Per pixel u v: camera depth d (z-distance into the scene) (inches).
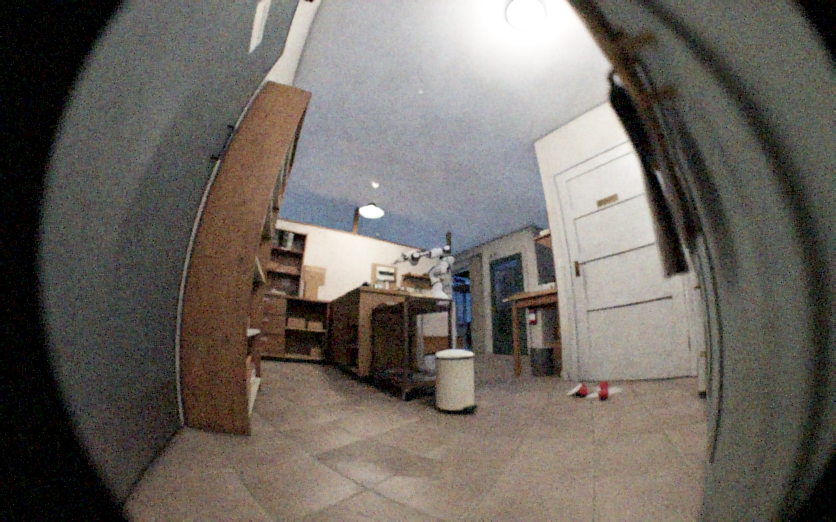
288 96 41.93
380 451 31.09
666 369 53.55
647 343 60.75
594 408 45.52
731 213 4.46
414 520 15.60
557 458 27.14
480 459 29.65
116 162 6.01
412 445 34.49
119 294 8.50
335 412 46.84
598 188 82.63
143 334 12.38
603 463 22.76
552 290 92.87
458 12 51.90
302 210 164.26
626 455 22.89
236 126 33.39
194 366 22.72
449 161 124.71
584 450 27.79
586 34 54.42
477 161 125.03
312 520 12.42
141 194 10.93
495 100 86.77
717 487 4.67
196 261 26.74
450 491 21.34
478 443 35.57
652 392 45.55
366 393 68.18
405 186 145.71
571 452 28.10
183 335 22.74
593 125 85.27
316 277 129.80
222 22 11.76
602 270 77.69
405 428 42.26
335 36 54.41
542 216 187.10
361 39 57.63
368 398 62.66
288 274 123.45
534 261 194.72
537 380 86.09
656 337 58.92
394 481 22.86
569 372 78.87
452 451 32.66
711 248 12.04
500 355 198.01
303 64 61.38
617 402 45.79
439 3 48.73
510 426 42.67
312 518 12.71
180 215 21.04
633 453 22.76
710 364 20.80
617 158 77.10
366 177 134.04
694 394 34.57
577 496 17.32
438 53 66.31
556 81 75.42
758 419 2.25
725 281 8.74
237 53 19.83
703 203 10.65
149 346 13.36
